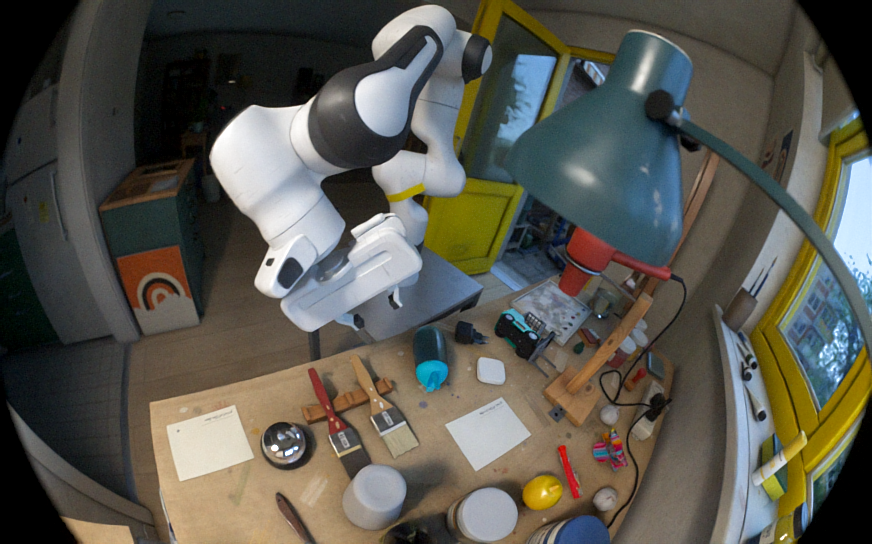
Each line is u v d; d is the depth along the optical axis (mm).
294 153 246
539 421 493
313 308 340
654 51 90
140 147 2182
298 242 255
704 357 561
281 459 289
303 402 408
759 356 382
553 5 1343
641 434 467
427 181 666
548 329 757
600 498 322
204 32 2403
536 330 713
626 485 365
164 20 1227
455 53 427
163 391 778
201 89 3189
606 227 121
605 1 971
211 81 3246
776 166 436
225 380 998
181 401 302
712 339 577
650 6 748
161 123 2964
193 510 173
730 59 606
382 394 462
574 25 1363
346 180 3755
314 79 4412
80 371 484
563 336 746
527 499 316
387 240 317
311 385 441
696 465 254
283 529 220
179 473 206
